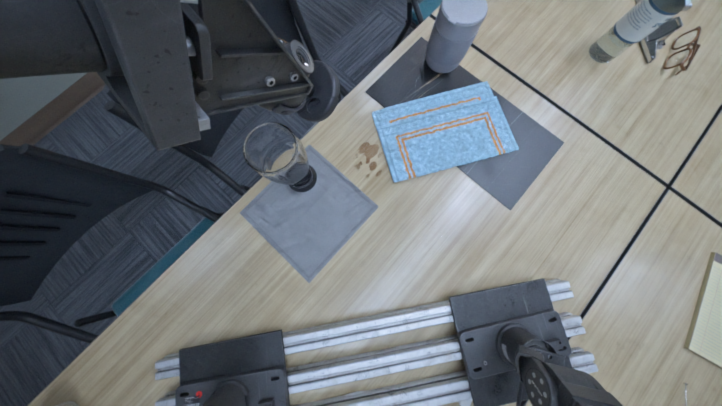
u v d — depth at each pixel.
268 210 0.489
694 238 0.475
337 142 0.519
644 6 0.444
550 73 0.552
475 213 0.487
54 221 0.546
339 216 0.485
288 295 0.456
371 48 1.432
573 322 0.417
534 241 0.475
